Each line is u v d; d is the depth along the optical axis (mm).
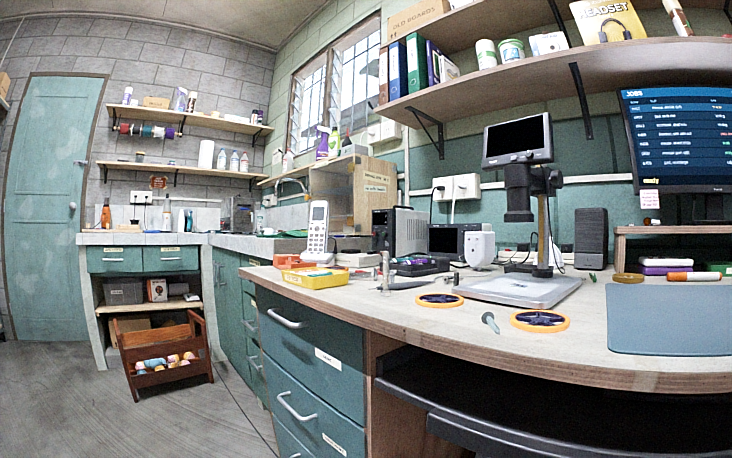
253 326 966
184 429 767
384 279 399
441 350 236
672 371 97
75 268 1166
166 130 1572
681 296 226
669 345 127
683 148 379
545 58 527
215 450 704
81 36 943
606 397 215
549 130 335
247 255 986
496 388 293
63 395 563
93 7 910
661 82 438
